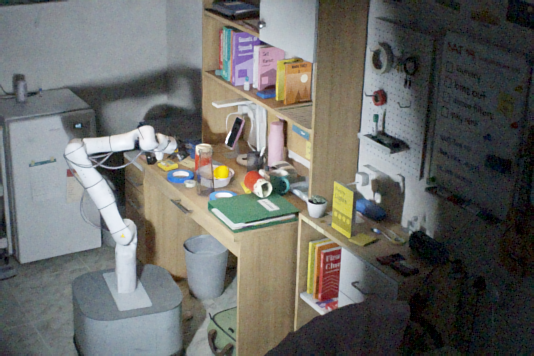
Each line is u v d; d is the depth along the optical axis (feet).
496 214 10.765
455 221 11.474
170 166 14.560
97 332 13.309
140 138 13.181
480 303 11.324
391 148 11.902
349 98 12.612
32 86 17.171
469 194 11.117
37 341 14.450
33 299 15.646
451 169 11.328
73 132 16.144
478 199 10.992
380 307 10.468
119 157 18.580
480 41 10.494
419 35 11.362
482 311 11.316
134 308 13.490
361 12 12.219
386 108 12.198
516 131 10.258
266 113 15.188
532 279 10.472
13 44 16.724
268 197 13.322
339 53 12.269
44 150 15.989
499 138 10.510
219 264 15.532
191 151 15.303
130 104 18.299
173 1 17.606
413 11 11.474
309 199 12.626
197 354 14.221
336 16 12.042
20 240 16.346
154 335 13.568
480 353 11.483
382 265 11.329
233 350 13.904
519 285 10.673
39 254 16.626
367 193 13.041
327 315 10.169
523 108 10.089
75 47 17.328
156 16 17.932
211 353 14.256
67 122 16.024
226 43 14.468
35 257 16.607
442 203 11.635
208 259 15.389
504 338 11.050
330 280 12.881
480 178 10.900
